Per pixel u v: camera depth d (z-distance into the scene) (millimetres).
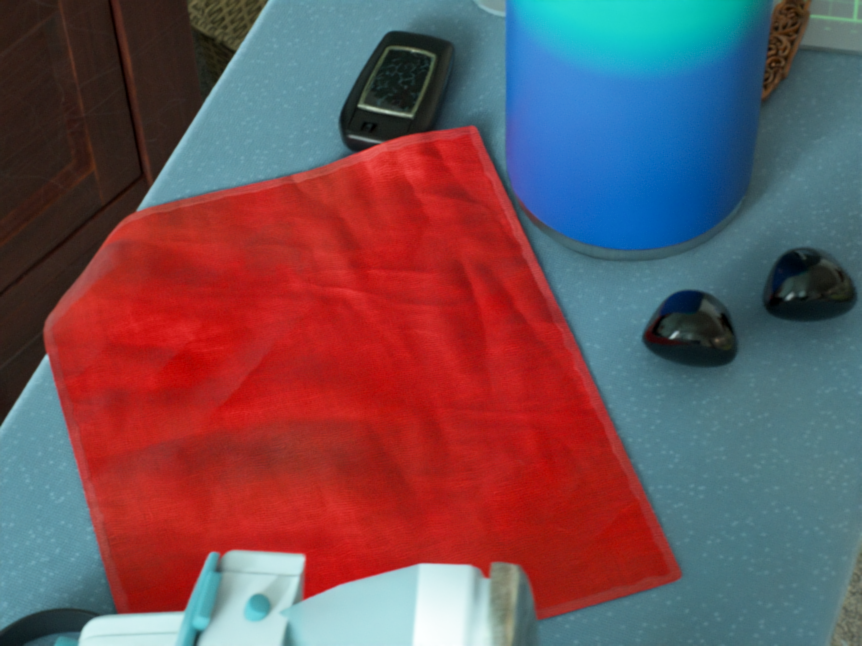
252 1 2049
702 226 998
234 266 1013
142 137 1539
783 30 1097
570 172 970
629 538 913
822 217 1023
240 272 1011
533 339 981
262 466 942
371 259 1014
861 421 949
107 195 1549
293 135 1067
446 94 1081
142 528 924
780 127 1061
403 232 1024
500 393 963
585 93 929
